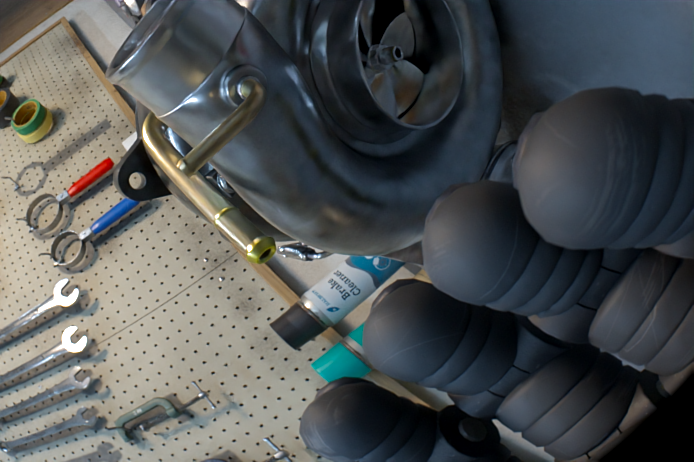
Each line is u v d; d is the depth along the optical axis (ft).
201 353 2.026
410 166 0.592
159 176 0.798
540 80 0.768
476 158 0.625
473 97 0.672
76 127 3.779
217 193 0.499
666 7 0.470
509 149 0.707
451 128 0.650
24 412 1.722
